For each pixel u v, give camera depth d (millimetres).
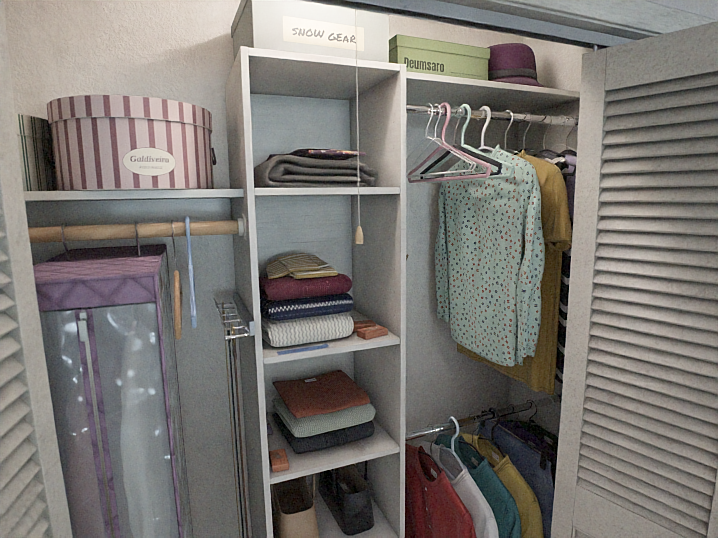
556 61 1494
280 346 1097
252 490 1345
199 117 990
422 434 1323
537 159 1187
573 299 988
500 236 1203
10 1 1048
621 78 860
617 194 900
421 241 1586
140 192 938
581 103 927
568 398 1022
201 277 1316
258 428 1088
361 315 1409
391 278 1199
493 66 1357
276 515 1250
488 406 1819
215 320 1349
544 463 1336
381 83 1169
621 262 911
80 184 892
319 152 1063
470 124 1595
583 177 941
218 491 1429
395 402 1232
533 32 855
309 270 1149
